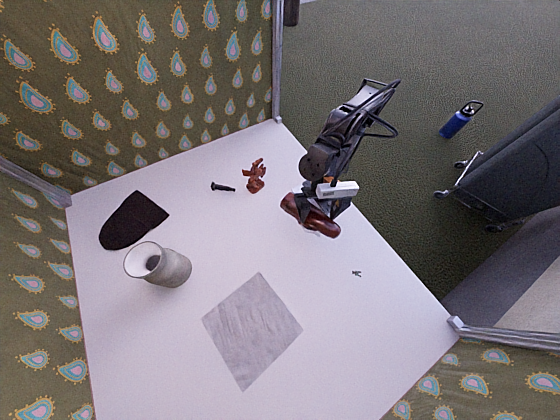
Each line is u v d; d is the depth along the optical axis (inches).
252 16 26.73
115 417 20.91
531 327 29.33
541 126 43.35
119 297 26.14
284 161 37.63
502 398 16.11
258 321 25.31
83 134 27.13
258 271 28.15
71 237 29.64
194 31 24.77
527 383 16.00
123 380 22.30
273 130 41.39
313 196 18.82
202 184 34.68
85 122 26.19
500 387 16.96
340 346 24.39
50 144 26.07
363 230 31.59
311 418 21.33
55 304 22.79
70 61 21.29
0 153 24.15
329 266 28.82
